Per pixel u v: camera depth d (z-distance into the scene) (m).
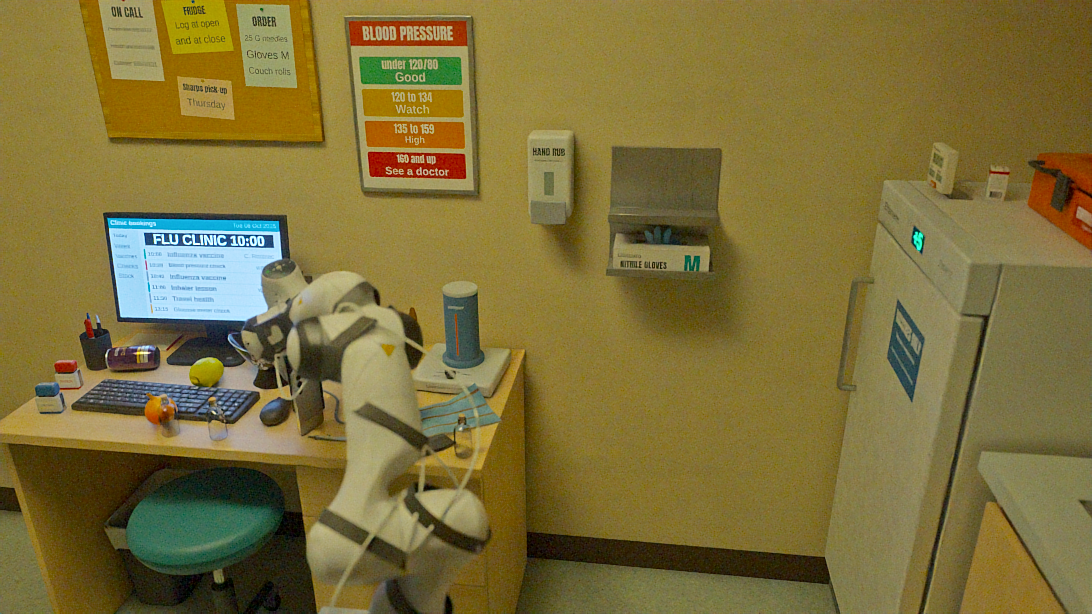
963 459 1.528
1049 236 1.507
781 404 2.241
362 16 1.985
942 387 1.484
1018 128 1.881
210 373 2.058
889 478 1.774
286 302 1.613
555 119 2.027
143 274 2.188
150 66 2.106
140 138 2.210
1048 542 1.250
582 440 2.379
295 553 2.602
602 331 2.234
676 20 1.897
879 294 1.918
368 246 2.237
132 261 2.181
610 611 2.352
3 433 1.889
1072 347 1.415
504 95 2.023
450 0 1.953
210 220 2.131
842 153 1.959
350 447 1.166
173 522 1.879
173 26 2.056
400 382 1.187
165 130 2.170
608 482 2.422
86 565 2.234
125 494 2.388
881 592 1.792
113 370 2.184
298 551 2.611
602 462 2.398
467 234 2.181
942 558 1.618
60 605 2.140
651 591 2.427
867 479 1.946
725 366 2.221
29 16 2.122
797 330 2.150
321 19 2.015
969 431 1.504
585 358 2.273
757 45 1.893
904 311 1.722
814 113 1.933
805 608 2.356
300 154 2.161
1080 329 1.401
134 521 1.889
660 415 2.309
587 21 1.927
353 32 2.002
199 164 2.215
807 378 2.199
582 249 2.150
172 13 2.043
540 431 2.387
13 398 2.629
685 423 2.307
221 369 2.091
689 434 2.319
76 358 2.530
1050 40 1.801
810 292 2.105
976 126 1.892
